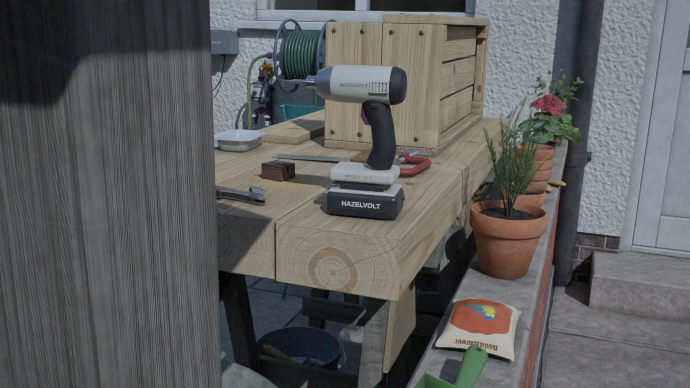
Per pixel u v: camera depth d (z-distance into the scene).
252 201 1.082
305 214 1.034
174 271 0.167
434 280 2.248
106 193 0.139
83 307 0.144
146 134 0.150
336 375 1.586
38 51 0.132
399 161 1.377
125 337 0.151
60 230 0.141
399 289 0.958
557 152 2.666
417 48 1.454
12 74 0.135
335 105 1.555
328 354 1.945
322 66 3.072
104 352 0.146
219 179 1.248
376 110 0.987
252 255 1.028
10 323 0.154
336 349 1.906
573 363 2.429
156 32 0.149
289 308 2.605
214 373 0.192
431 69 1.455
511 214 1.326
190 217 0.171
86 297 0.143
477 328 1.023
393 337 1.227
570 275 3.143
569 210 3.043
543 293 2.228
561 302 2.964
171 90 0.157
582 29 2.845
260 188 1.164
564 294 3.051
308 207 1.073
